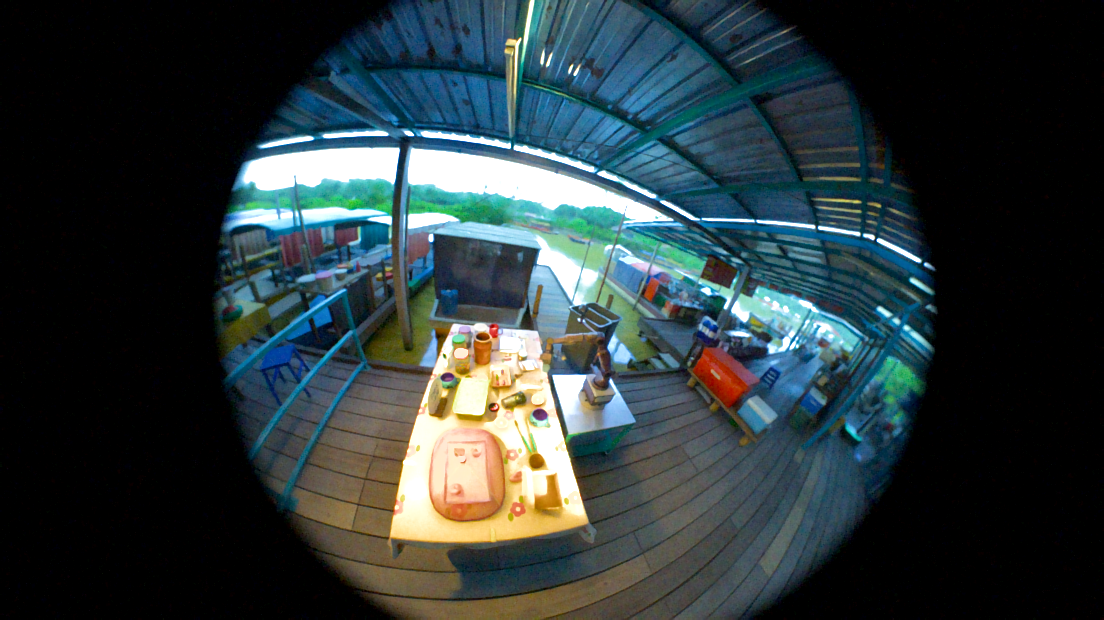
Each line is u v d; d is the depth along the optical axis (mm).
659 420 2097
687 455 1666
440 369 1104
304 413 752
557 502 625
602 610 422
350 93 564
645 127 1211
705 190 1812
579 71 755
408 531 330
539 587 531
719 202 2106
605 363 1246
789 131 578
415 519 380
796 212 1354
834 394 2015
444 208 20157
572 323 2351
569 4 307
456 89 906
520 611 373
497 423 886
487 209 21366
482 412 863
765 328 11342
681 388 2766
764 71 341
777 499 1042
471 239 2907
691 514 1061
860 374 1555
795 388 3472
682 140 1216
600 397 1292
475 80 835
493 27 418
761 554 584
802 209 1222
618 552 796
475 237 2860
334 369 1266
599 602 471
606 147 1713
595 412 1328
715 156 1239
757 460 1569
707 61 426
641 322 5058
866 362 1558
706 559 680
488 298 3453
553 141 1780
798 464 1416
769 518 880
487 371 1233
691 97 736
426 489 500
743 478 1359
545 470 755
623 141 1519
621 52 571
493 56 630
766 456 1614
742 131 813
